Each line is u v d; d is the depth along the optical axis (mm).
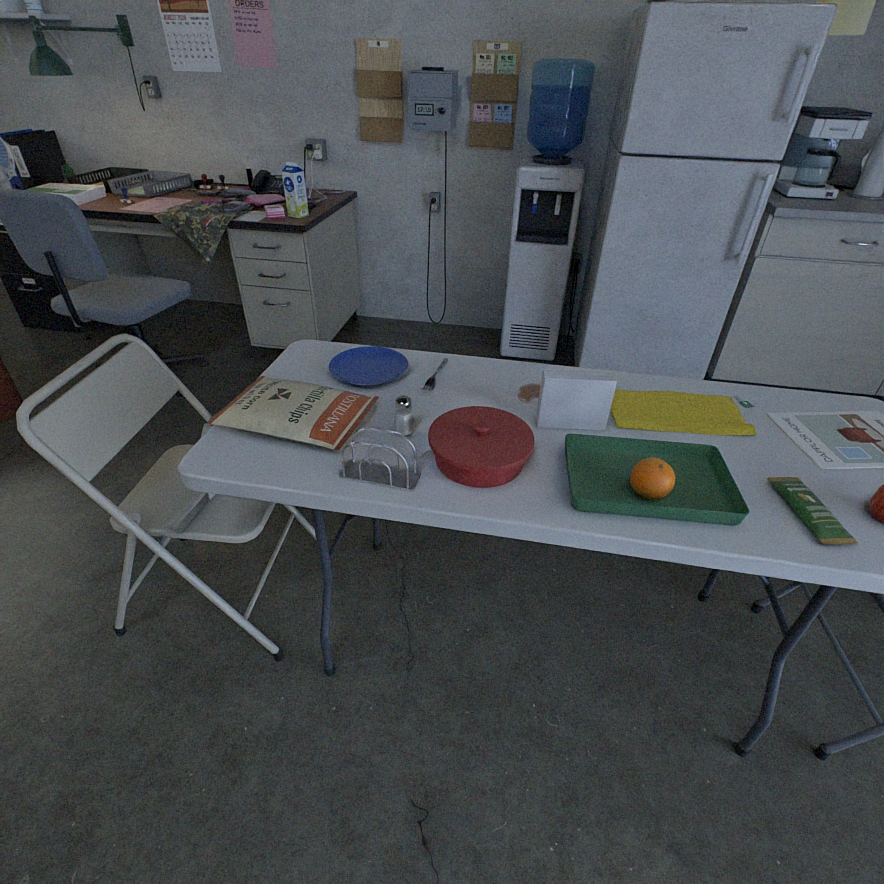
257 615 1619
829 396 1286
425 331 3276
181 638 1551
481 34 2486
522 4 2395
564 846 1162
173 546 1835
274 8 2576
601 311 2469
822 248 2246
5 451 2242
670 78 1925
